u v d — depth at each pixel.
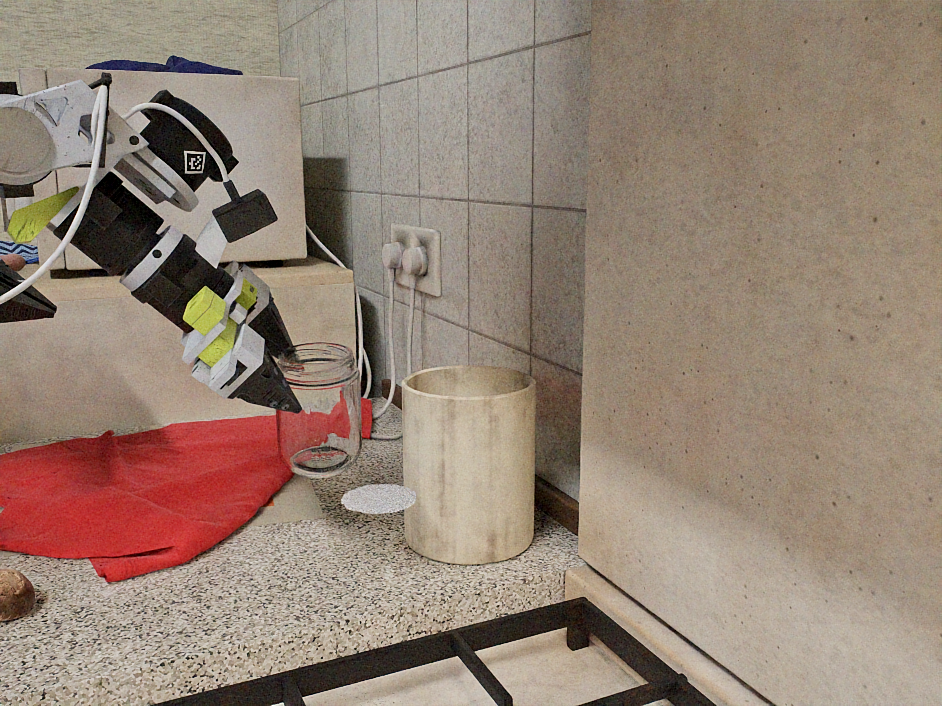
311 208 1.600
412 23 1.074
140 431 1.114
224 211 0.641
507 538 0.739
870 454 0.439
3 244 1.424
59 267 1.122
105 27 1.576
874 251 0.425
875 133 0.418
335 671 0.593
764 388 0.503
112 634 0.630
